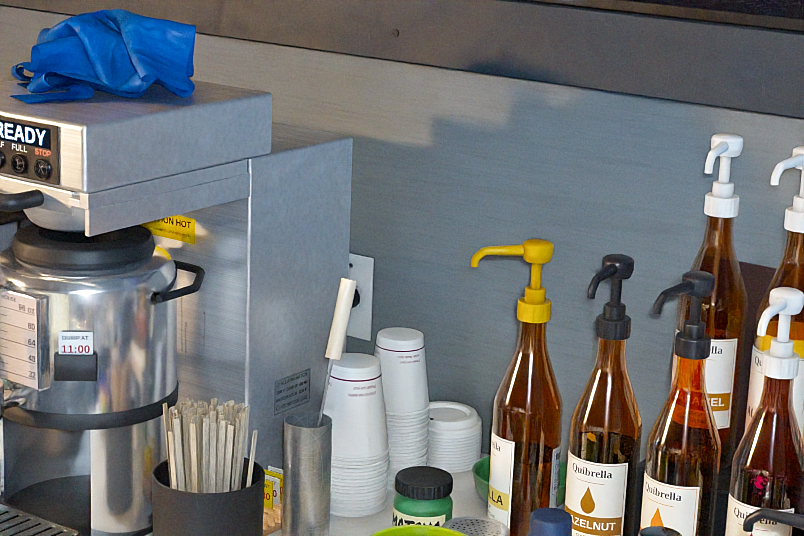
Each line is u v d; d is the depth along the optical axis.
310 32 2.193
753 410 1.840
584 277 2.149
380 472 2.070
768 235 1.998
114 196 1.809
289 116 2.368
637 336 2.122
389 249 2.314
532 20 2.006
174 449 1.848
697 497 1.769
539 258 1.835
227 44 2.406
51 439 2.109
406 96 2.250
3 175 1.840
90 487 2.101
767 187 1.987
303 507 1.944
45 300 1.874
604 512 1.831
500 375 2.250
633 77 1.946
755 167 1.991
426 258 2.282
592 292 1.744
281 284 2.069
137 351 1.921
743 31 1.860
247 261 2.013
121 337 1.904
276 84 2.370
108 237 1.979
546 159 2.148
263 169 2.002
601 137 2.098
